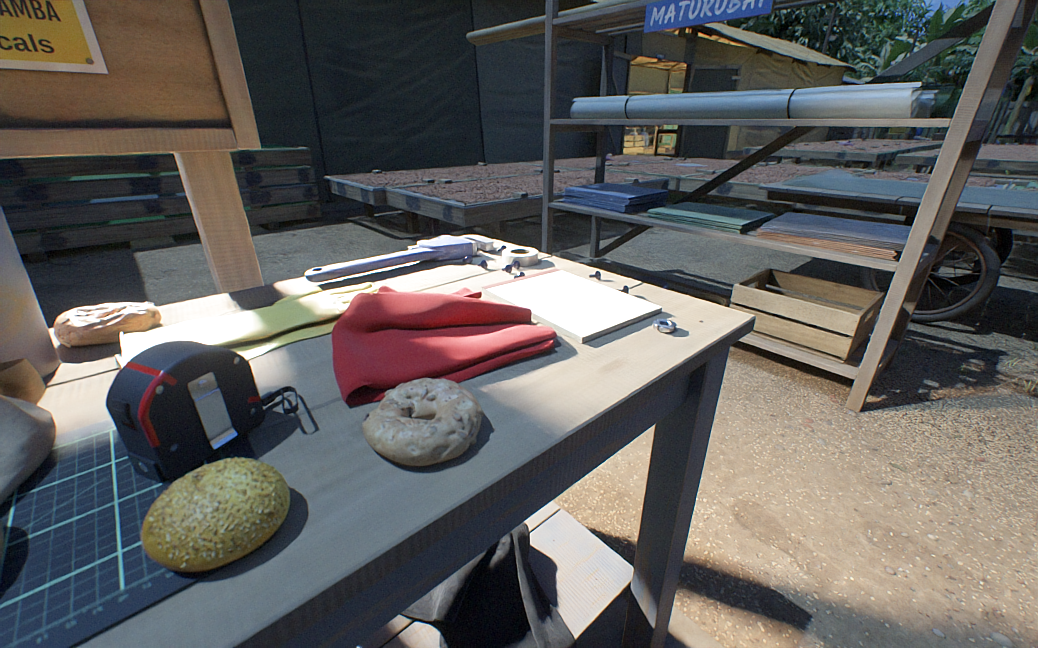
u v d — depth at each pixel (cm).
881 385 178.9
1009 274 310.6
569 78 774.3
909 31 4092.0
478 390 41.6
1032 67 1331.4
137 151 55.6
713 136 1049.4
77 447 33.7
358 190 396.8
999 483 130.5
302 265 324.9
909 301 178.1
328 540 26.7
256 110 490.3
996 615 95.3
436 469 32.1
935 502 123.9
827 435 150.3
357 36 533.4
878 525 116.8
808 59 1322.9
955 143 124.8
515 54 686.9
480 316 52.2
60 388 41.6
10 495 29.4
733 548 110.3
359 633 31.4
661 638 84.0
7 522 27.4
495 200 322.6
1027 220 199.5
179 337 47.9
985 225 209.6
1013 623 94.0
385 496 29.8
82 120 52.4
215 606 23.0
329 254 351.8
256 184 408.7
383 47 556.8
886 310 147.5
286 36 487.5
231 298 62.8
